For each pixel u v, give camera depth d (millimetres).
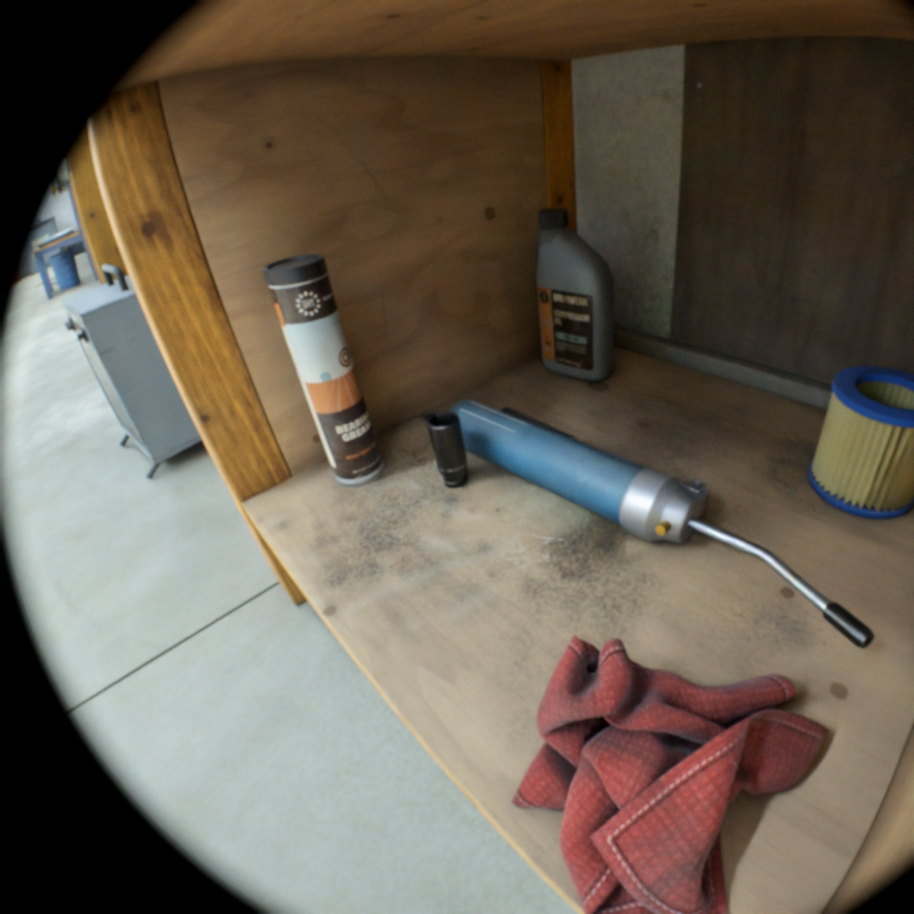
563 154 673
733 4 309
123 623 582
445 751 291
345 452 498
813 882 214
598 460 446
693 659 336
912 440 389
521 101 591
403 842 384
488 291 663
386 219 523
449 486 509
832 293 557
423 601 391
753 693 275
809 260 559
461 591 398
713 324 687
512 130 598
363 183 490
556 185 684
